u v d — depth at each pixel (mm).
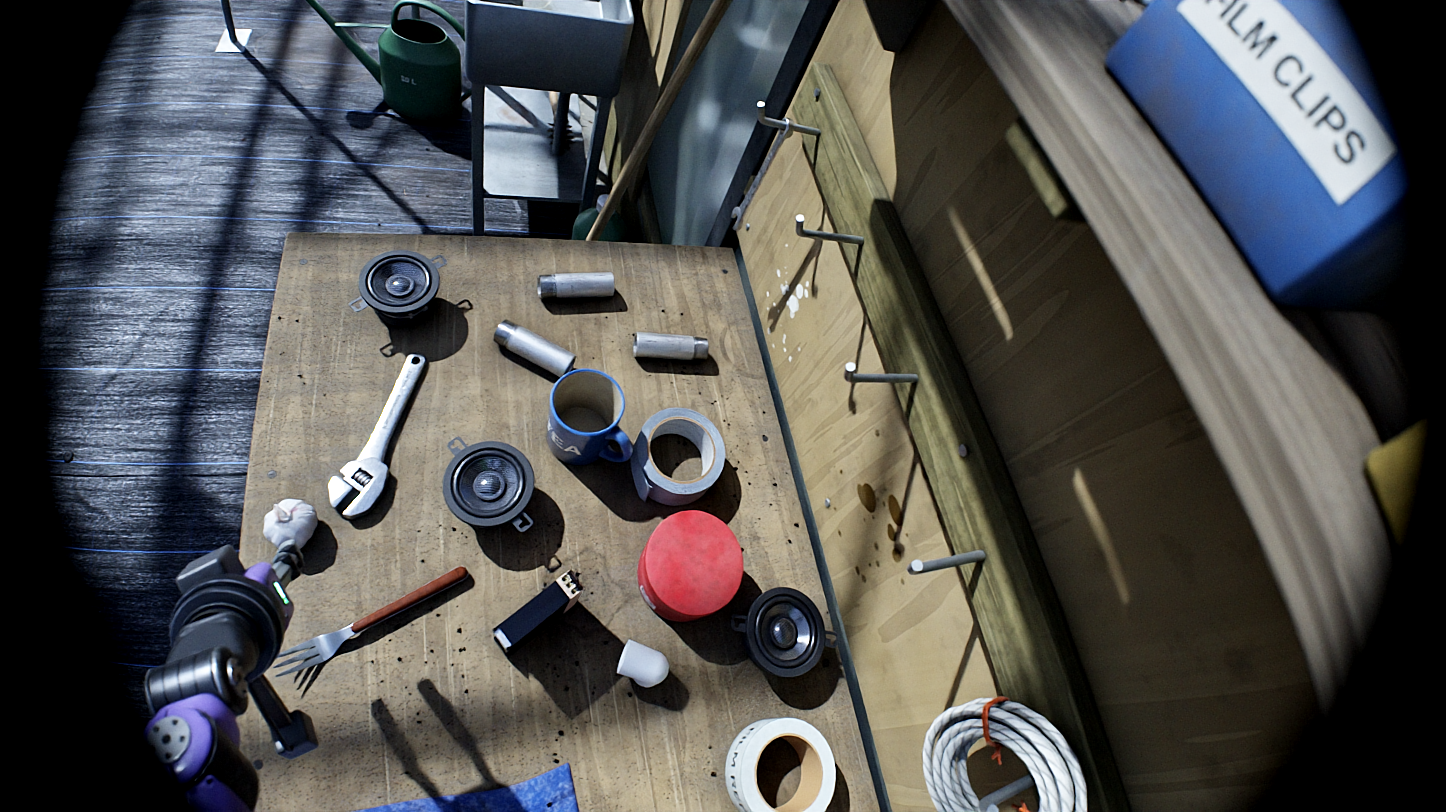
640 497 729
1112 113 181
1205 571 332
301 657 527
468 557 636
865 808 631
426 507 647
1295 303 153
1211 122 165
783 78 867
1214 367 140
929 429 532
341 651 551
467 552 638
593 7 1610
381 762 516
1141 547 372
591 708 601
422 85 1917
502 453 655
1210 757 317
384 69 1900
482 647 597
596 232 1360
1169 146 179
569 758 571
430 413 700
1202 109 168
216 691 258
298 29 2067
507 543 657
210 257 1542
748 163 988
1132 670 374
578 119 1910
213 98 1797
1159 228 153
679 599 623
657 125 1143
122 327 1364
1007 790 377
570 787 557
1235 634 312
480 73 1311
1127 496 382
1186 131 173
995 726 415
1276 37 144
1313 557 117
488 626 609
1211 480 330
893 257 574
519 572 646
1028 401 459
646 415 790
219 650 273
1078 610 416
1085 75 190
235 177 1687
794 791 619
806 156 768
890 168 610
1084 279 411
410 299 713
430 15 2326
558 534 679
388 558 608
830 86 682
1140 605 371
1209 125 166
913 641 590
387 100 1999
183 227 1554
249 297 1529
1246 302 149
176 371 1369
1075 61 193
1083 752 381
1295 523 122
